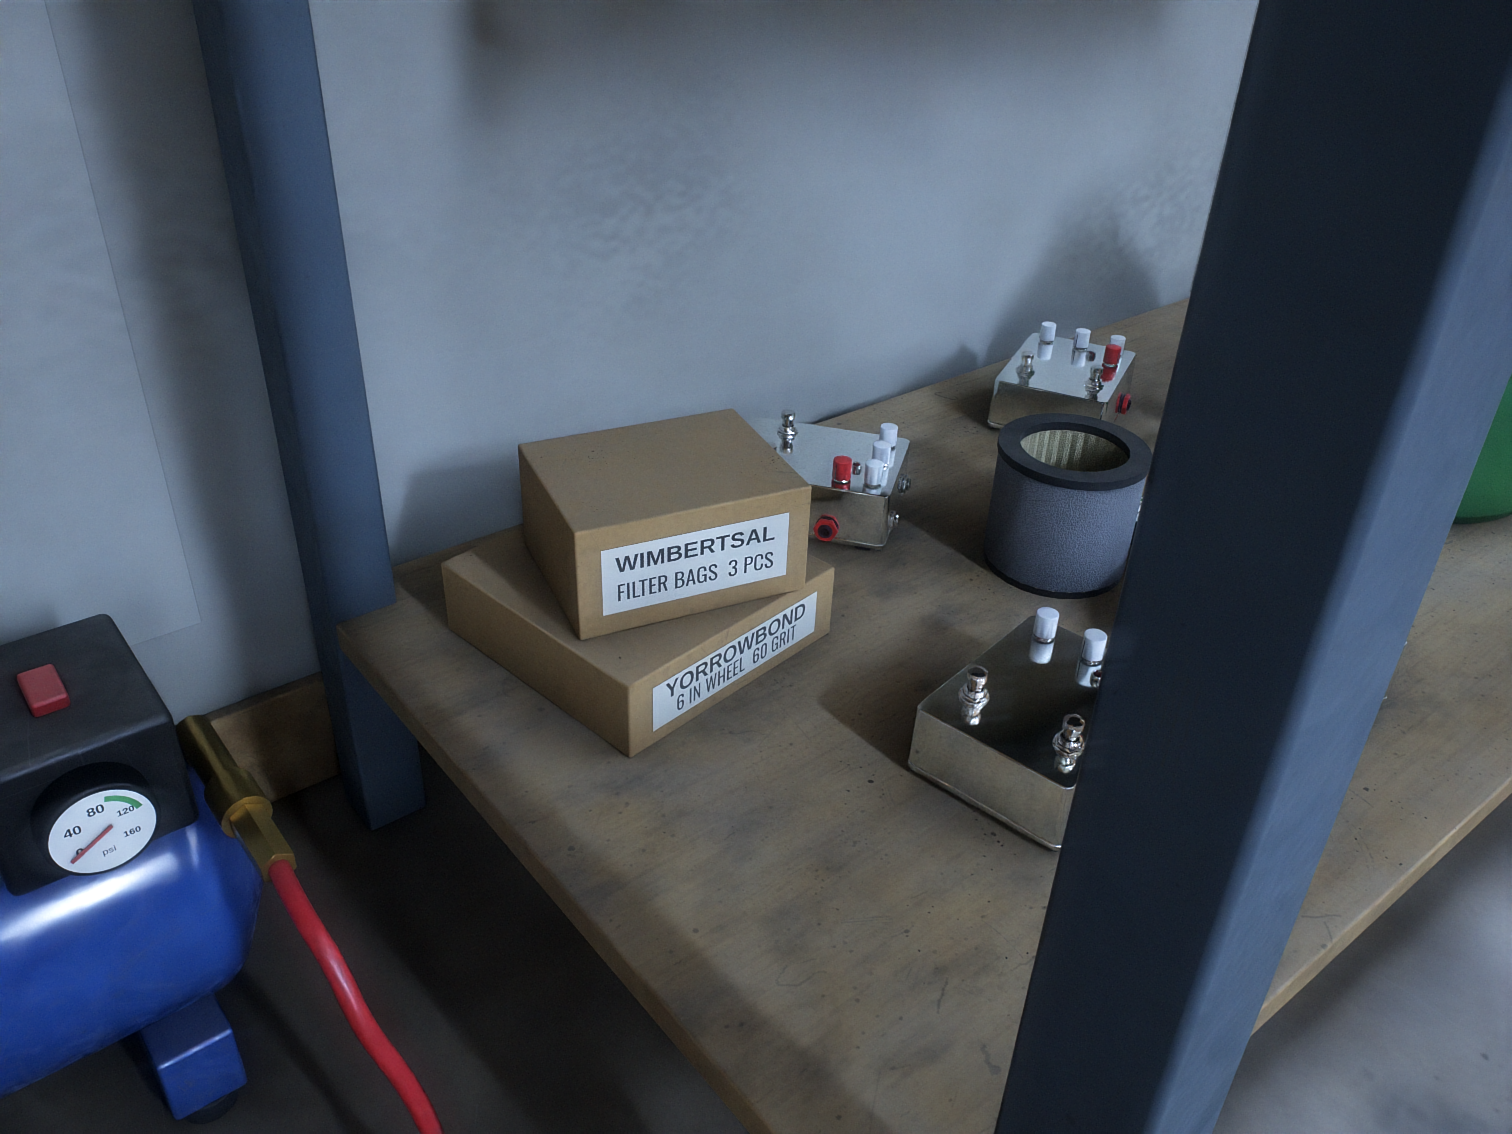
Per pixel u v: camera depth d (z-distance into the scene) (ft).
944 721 2.088
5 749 1.774
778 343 3.352
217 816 1.909
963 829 2.087
